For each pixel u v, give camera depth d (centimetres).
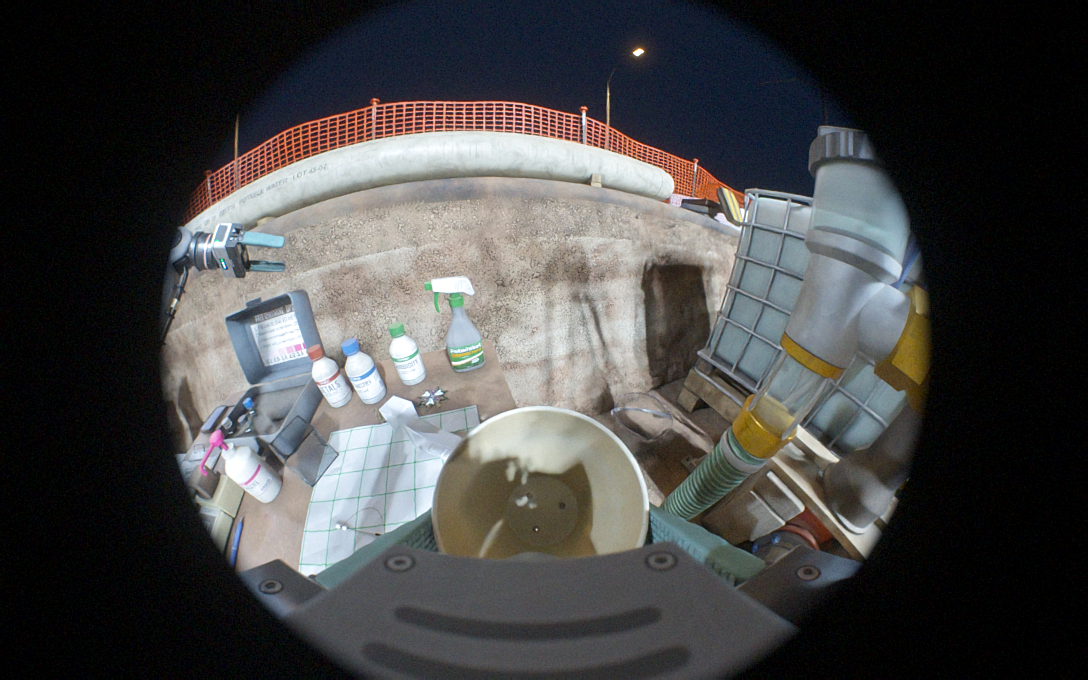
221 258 10.8
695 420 124.7
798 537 28.8
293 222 54.5
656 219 133.1
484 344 60.8
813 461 41.8
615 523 9.2
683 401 135.2
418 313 99.9
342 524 17.4
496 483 12.7
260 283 55.5
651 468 98.9
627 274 141.4
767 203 62.8
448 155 91.7
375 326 94.9
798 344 11.6
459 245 95.0
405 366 41.5
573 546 10.1
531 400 120.3
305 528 14.4
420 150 83.8
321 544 13.7
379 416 33.6
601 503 11.2
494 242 101.0
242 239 12.7
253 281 52.9
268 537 10.0
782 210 57.0
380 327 95.5
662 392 150.2
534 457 13.9
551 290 121.3
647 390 149.1
